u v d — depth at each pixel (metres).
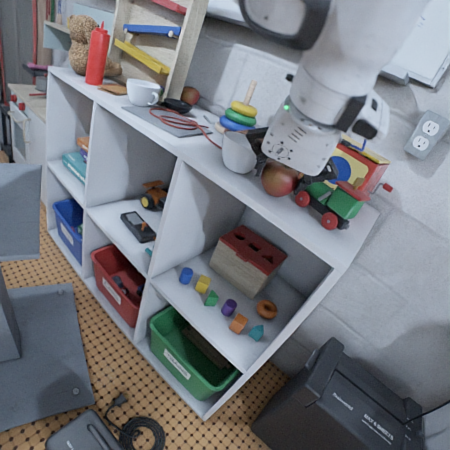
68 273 1.095
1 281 0.618
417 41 0.515
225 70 0.852
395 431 0.567
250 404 0.913
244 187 0.497
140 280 1.189
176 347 0.990
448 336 0.650
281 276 0.939
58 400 0.701
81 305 1.002
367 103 0.285
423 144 0.544
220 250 0.812
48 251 1.143
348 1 0.191
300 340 0.973
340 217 0.464
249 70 0.802
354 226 0.536
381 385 0.691
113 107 0.638
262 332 0.668
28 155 1.292
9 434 0.603
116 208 0.933
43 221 1.274
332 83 0.254
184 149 0.551
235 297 0.791
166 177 1.108
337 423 0.581
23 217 0.473
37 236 0.451
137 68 0.906
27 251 0.417
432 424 0.654
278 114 0.350
